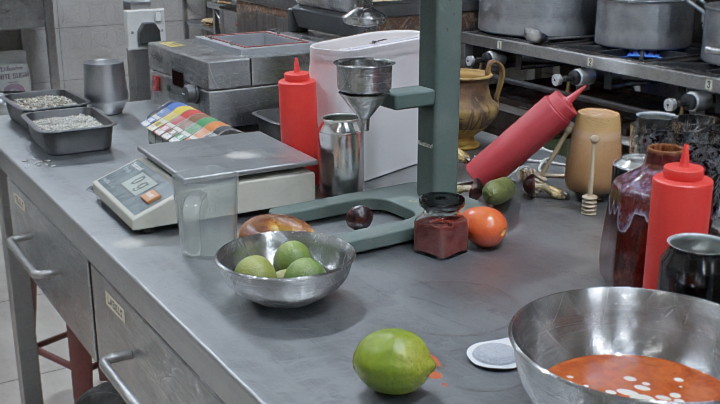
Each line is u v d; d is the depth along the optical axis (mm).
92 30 5625
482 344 918
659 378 806
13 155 1635
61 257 1406
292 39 1922
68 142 1630
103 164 1579
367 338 834
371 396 839
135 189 1312
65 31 5547
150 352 1093
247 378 870
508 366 884
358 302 1035
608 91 3699
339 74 1196
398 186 1378
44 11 4807
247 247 1088
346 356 912
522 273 1116
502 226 1178
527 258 1163
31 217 1547
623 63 2961
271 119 1780
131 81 2203
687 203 900
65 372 2780
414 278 1101
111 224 1286
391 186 1378
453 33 1245
